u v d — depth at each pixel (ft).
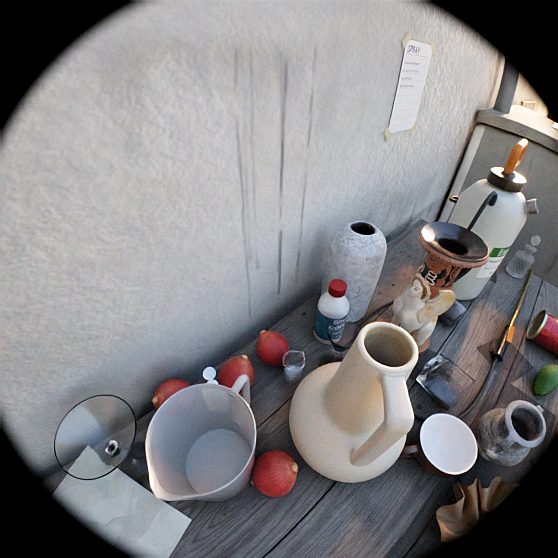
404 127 2.249
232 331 2.089
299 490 1.424
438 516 1.244
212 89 1.053
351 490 1.423
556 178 2.984
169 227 1.264
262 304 2.183
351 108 1.681
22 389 1.107
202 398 1.394
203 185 1.271
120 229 1.105
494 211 1.918
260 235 1.732
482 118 3.334
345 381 1.106
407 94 2.015
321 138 1.646
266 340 1.883
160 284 1.397
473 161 3.732
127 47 0.773
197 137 1.125
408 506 1.348
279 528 1.284
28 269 0.917
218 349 2.086
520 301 2.464
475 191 2.034
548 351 2.078
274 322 2.487
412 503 1.358
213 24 0.905
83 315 1.176
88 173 0.911
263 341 1.886
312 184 1.823
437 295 1.677
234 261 1.693
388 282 2.688
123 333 1.388
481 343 2.160
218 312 1.849
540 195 3.246
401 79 1.858
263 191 1.553
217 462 1.509
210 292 1.690
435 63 2.068
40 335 1.068
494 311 2.424
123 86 0.837
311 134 1.571
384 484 1.441
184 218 1.294
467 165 3.822
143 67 0.844
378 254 1.835
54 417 1.317
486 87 3.249
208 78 1.016
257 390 1.861
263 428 1.676
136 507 1.305
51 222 0.902
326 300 1.900
